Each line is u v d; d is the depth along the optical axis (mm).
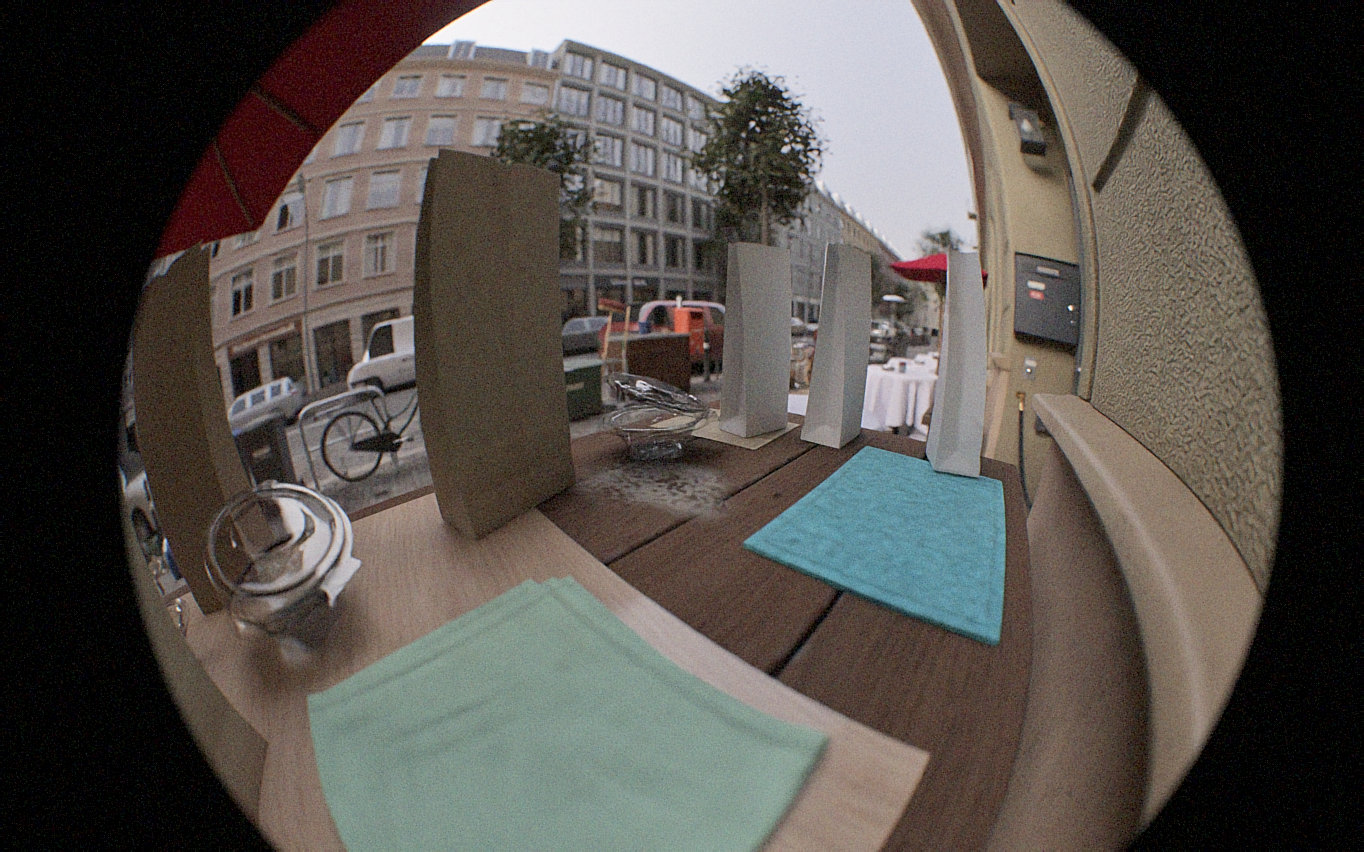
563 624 166
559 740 104
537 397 275
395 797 54
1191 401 61
